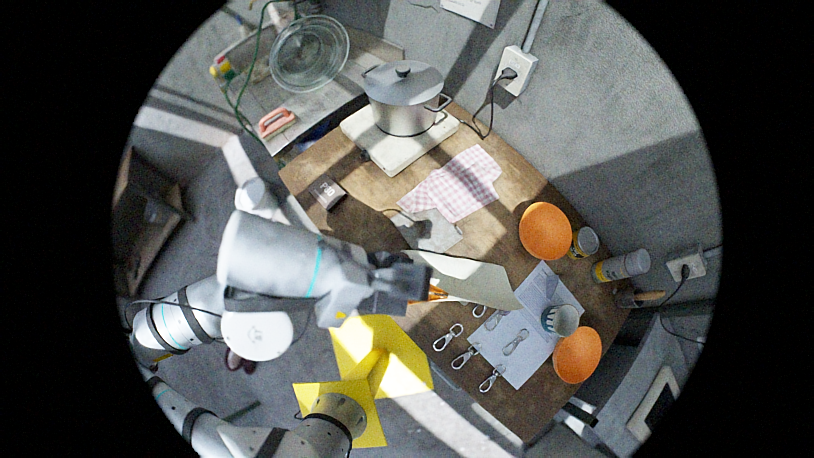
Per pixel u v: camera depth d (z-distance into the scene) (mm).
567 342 546
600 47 260
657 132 280
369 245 620
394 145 629
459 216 640
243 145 1756
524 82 461
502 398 517
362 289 286
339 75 806
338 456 322
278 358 1318
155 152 1115
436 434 1205
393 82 507
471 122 730
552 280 562
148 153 1049
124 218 1085
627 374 442
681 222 329
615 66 266
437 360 547
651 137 301
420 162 685
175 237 1524
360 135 639
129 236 1228
